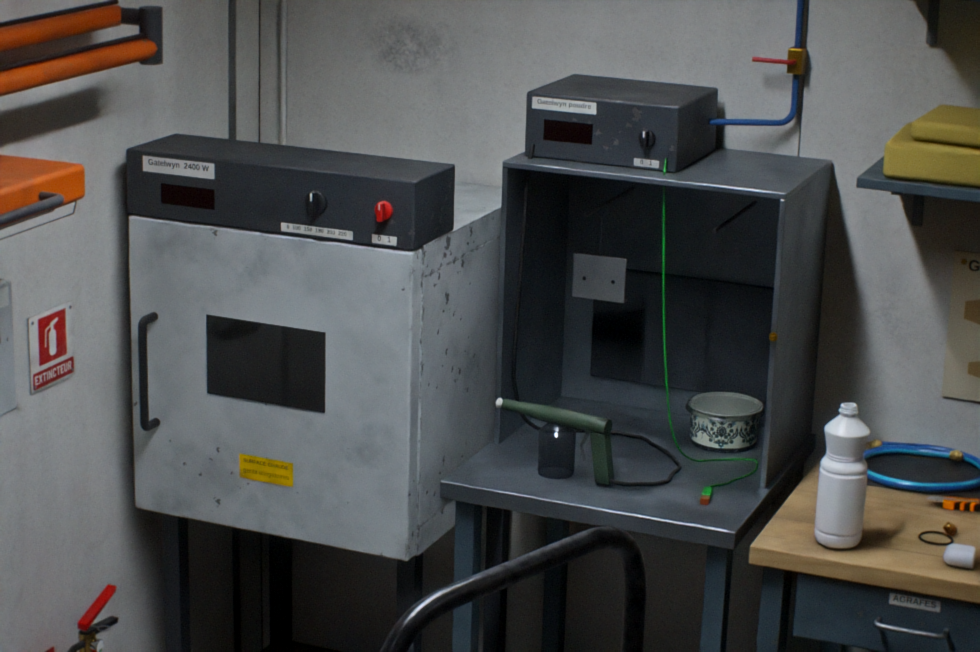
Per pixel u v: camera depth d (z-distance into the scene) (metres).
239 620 4.700
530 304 4.087
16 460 3.770
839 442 3.487
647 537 4.358
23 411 3.771
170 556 4.203
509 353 4.013
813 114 3.983
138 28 3.961
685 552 4.332
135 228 3.942
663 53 4.072
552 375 4.267
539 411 3.852
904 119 3.915
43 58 3.419
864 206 3.990
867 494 3.812
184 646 4.265
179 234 3.906
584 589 4.450
